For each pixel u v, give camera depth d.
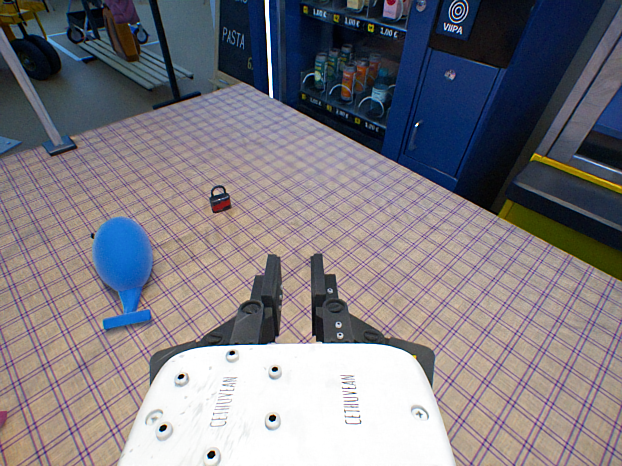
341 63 1.515
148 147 0.846
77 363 0.467
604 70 0.650
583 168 0.753
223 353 0.128
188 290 0.555
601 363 0.488
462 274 0.594
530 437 0.419
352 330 0.154
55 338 0.491
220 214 0.683
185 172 0.778
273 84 1.422
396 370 0.119
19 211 0.673
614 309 0.552
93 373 0.458
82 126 2.472
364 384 0.113
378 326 0.519
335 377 0.116
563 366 0.483
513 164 1.575
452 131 0.899
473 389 0.457
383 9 1.174
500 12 0.701
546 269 0.607
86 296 0.541
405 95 0.942
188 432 0.099
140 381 0.452
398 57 1.587
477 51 0.765
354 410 0.104
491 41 0.737
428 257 0.619
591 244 0.820
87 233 0.637
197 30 4.132
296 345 0.131
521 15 0.679
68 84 2.962
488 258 0.622
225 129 0.918
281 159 0.826
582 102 0.697
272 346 0.131
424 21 0.811
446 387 0.458
